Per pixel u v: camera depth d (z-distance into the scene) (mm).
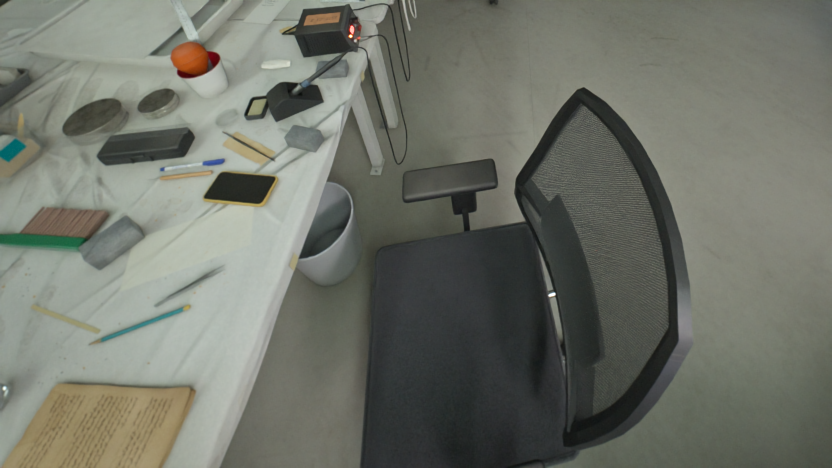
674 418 1203
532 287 1066
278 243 883
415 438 846
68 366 722
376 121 2023
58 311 786
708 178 1792
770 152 1893
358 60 1316
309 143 1031
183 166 1013
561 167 922
